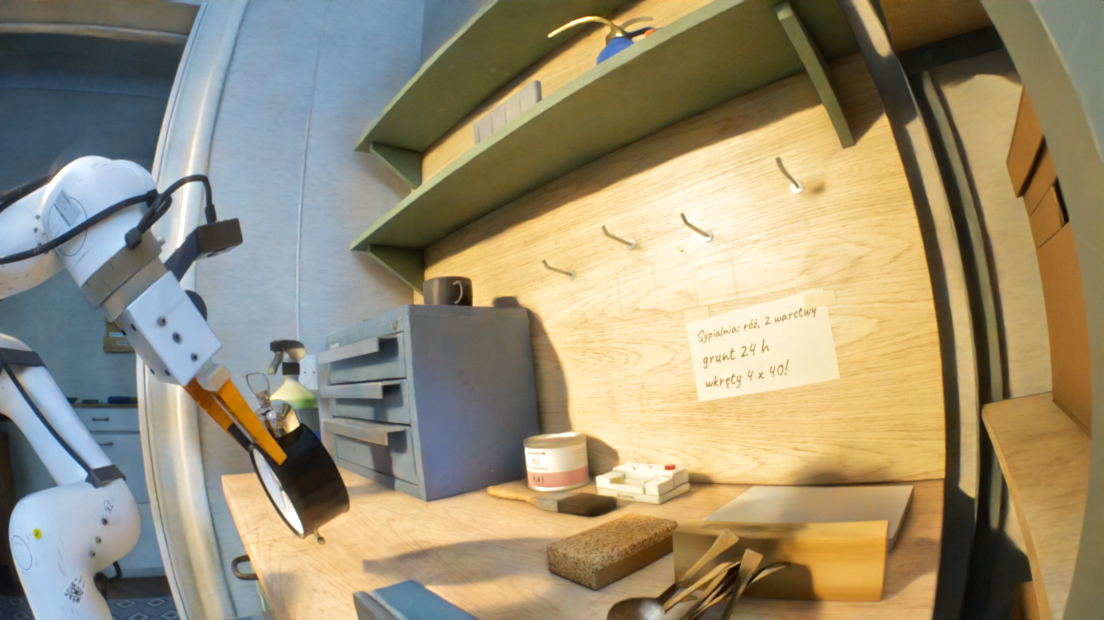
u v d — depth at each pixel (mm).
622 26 617
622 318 721
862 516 339
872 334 456
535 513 565
